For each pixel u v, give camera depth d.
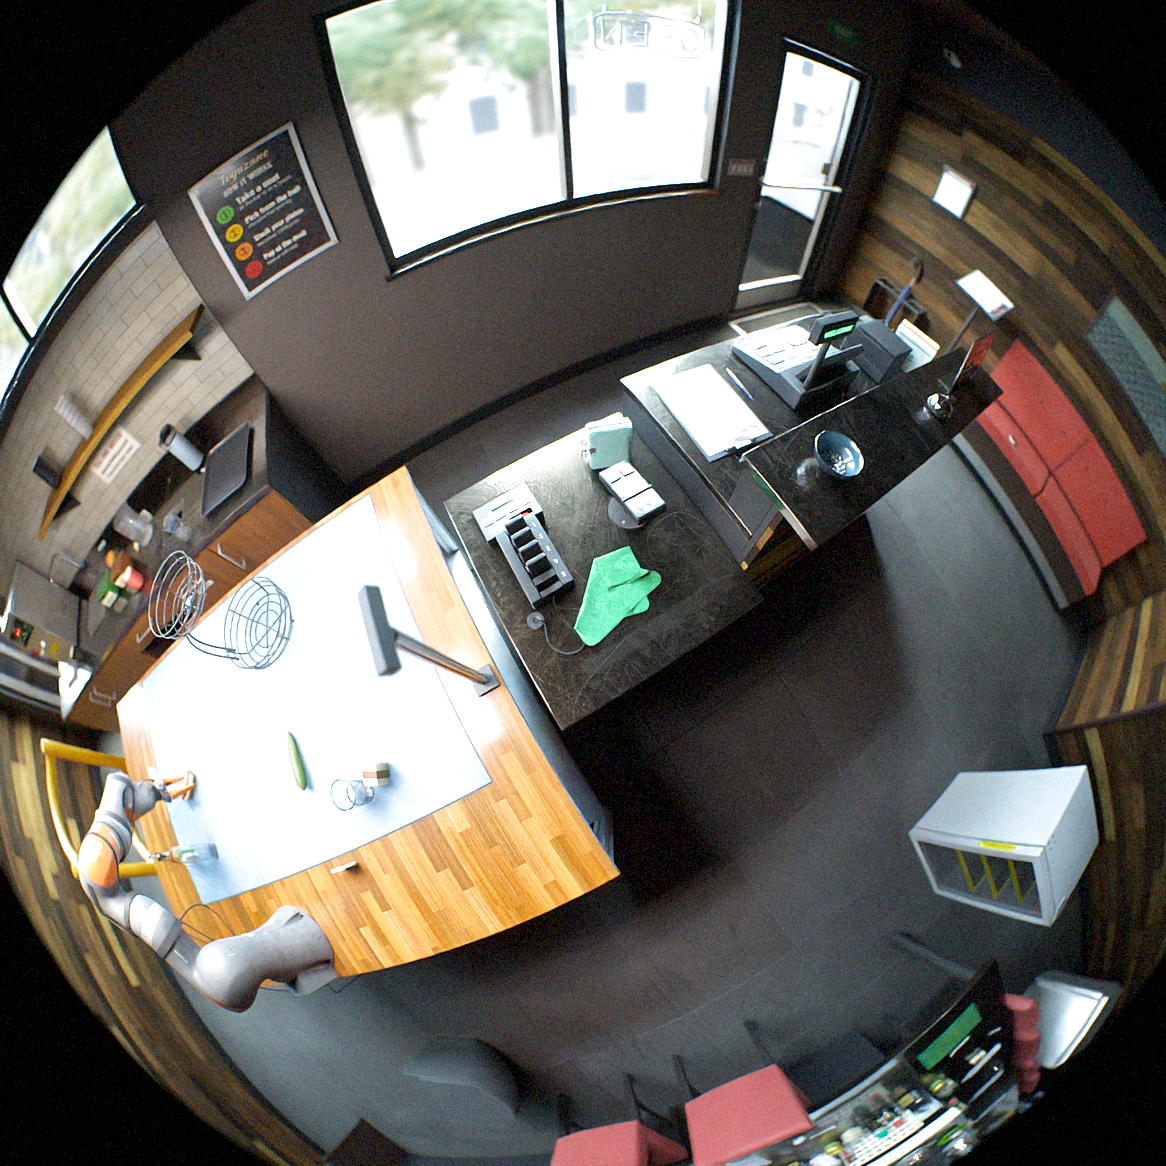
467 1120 0.574
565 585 1.018
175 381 0.871
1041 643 1.701
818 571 1.888
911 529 1.974
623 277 1.847
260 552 1.246
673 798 1.549
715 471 1.021
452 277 1.390
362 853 0.808
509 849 0.835
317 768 0.882
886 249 1.993
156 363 0.641
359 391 1.588
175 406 0.942
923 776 1.510
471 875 0.807
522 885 0.802
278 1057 0.696
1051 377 1.342
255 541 1.191
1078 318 0.935
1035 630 1.735
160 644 1.187
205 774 0.834
